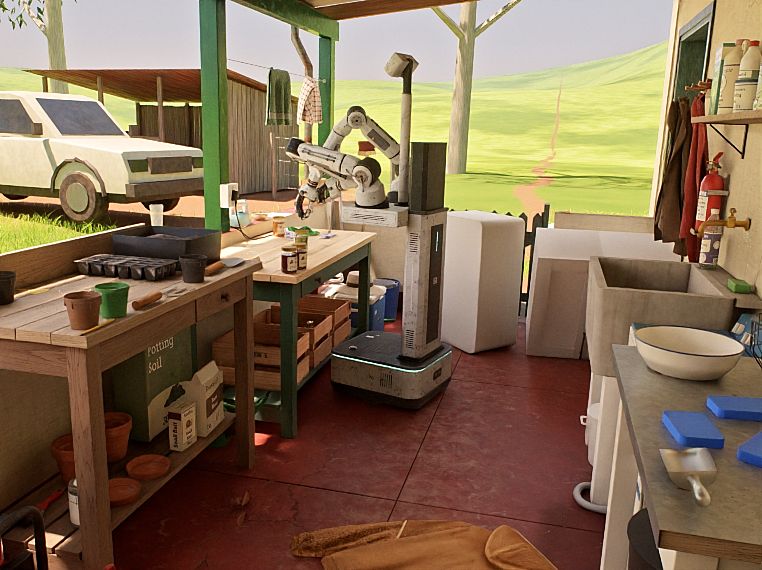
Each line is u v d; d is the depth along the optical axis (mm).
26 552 1755
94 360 1828
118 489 2274
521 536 2438
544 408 3638
